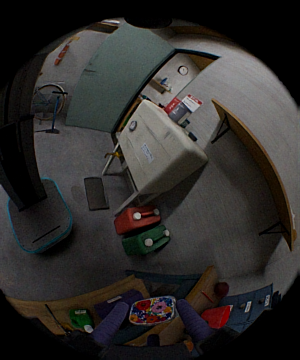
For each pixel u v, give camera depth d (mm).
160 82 1484
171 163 543
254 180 452
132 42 409
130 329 138
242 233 511
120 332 121
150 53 640
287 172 231
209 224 713
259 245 388
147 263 1040
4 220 350
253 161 443
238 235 533
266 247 335
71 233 782
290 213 142
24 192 366
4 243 261
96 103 1228
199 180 766
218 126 589
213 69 406
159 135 578
